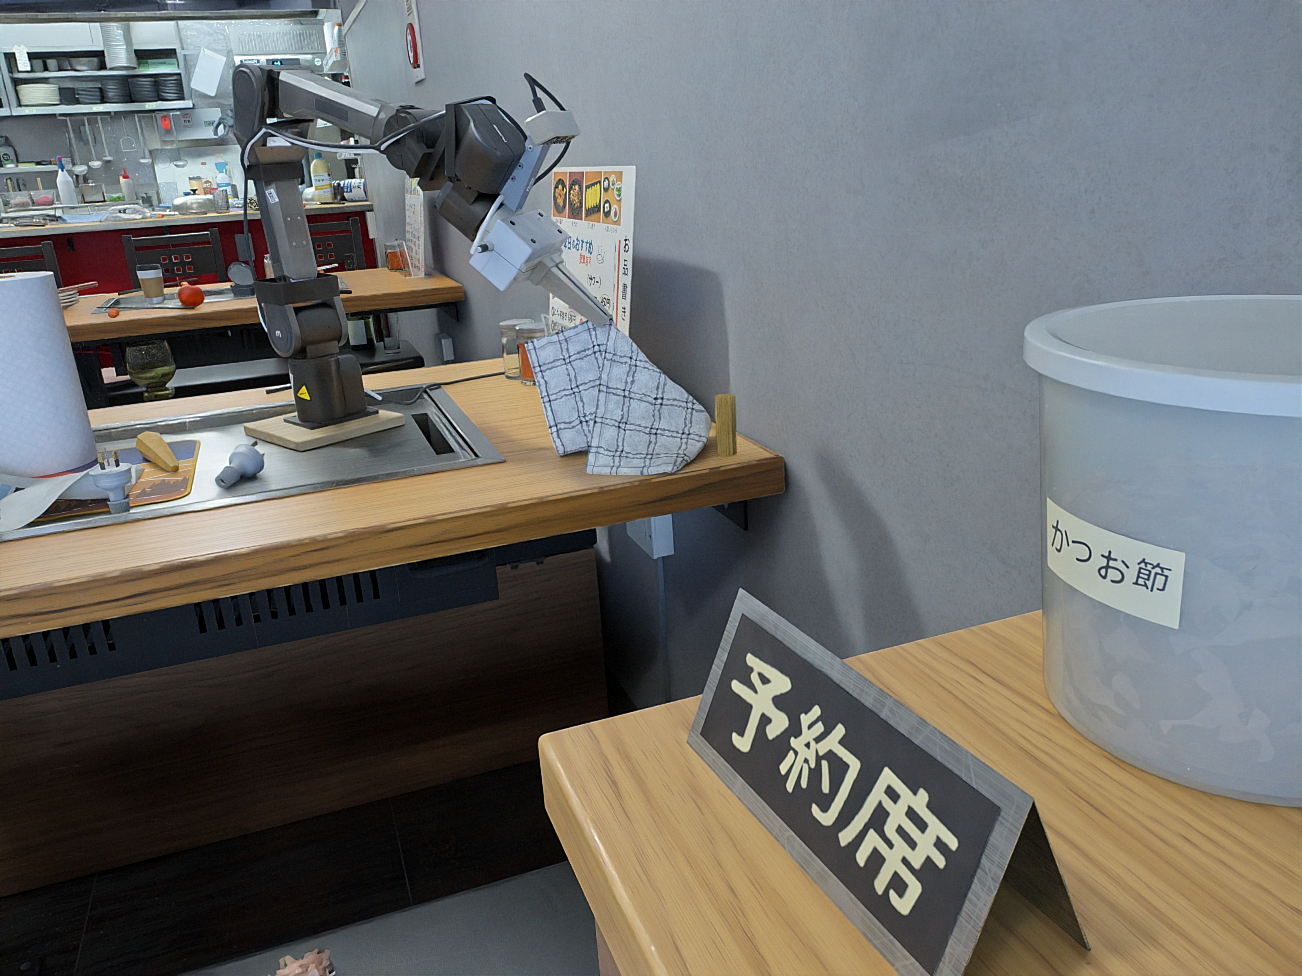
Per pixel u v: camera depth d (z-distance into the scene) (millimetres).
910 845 226
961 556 818
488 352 2594
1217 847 255
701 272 1218
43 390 1189
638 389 1054
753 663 291
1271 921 230
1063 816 269
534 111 1798
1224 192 540
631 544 1684
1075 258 648
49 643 1433
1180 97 556
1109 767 289
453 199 1020
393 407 1451
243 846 1607
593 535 1692
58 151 6726
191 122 6820
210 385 3069
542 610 1704
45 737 1476
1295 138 499
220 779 1588
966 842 213
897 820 231
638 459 1048
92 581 856
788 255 1007
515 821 1626
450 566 1090
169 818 1577
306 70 1184
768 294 1062
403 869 1532
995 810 209
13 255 4030
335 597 1103
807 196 952
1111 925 232
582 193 1358
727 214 1123
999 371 736
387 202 4111
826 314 956
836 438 978
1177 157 564
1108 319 309
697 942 235
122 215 4333
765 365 1097
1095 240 630
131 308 2520
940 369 803
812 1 888
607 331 1063
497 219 1021
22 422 1183
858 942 232
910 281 821
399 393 1477
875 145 835
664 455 1047
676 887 252
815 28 891
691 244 1232
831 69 878
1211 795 274
